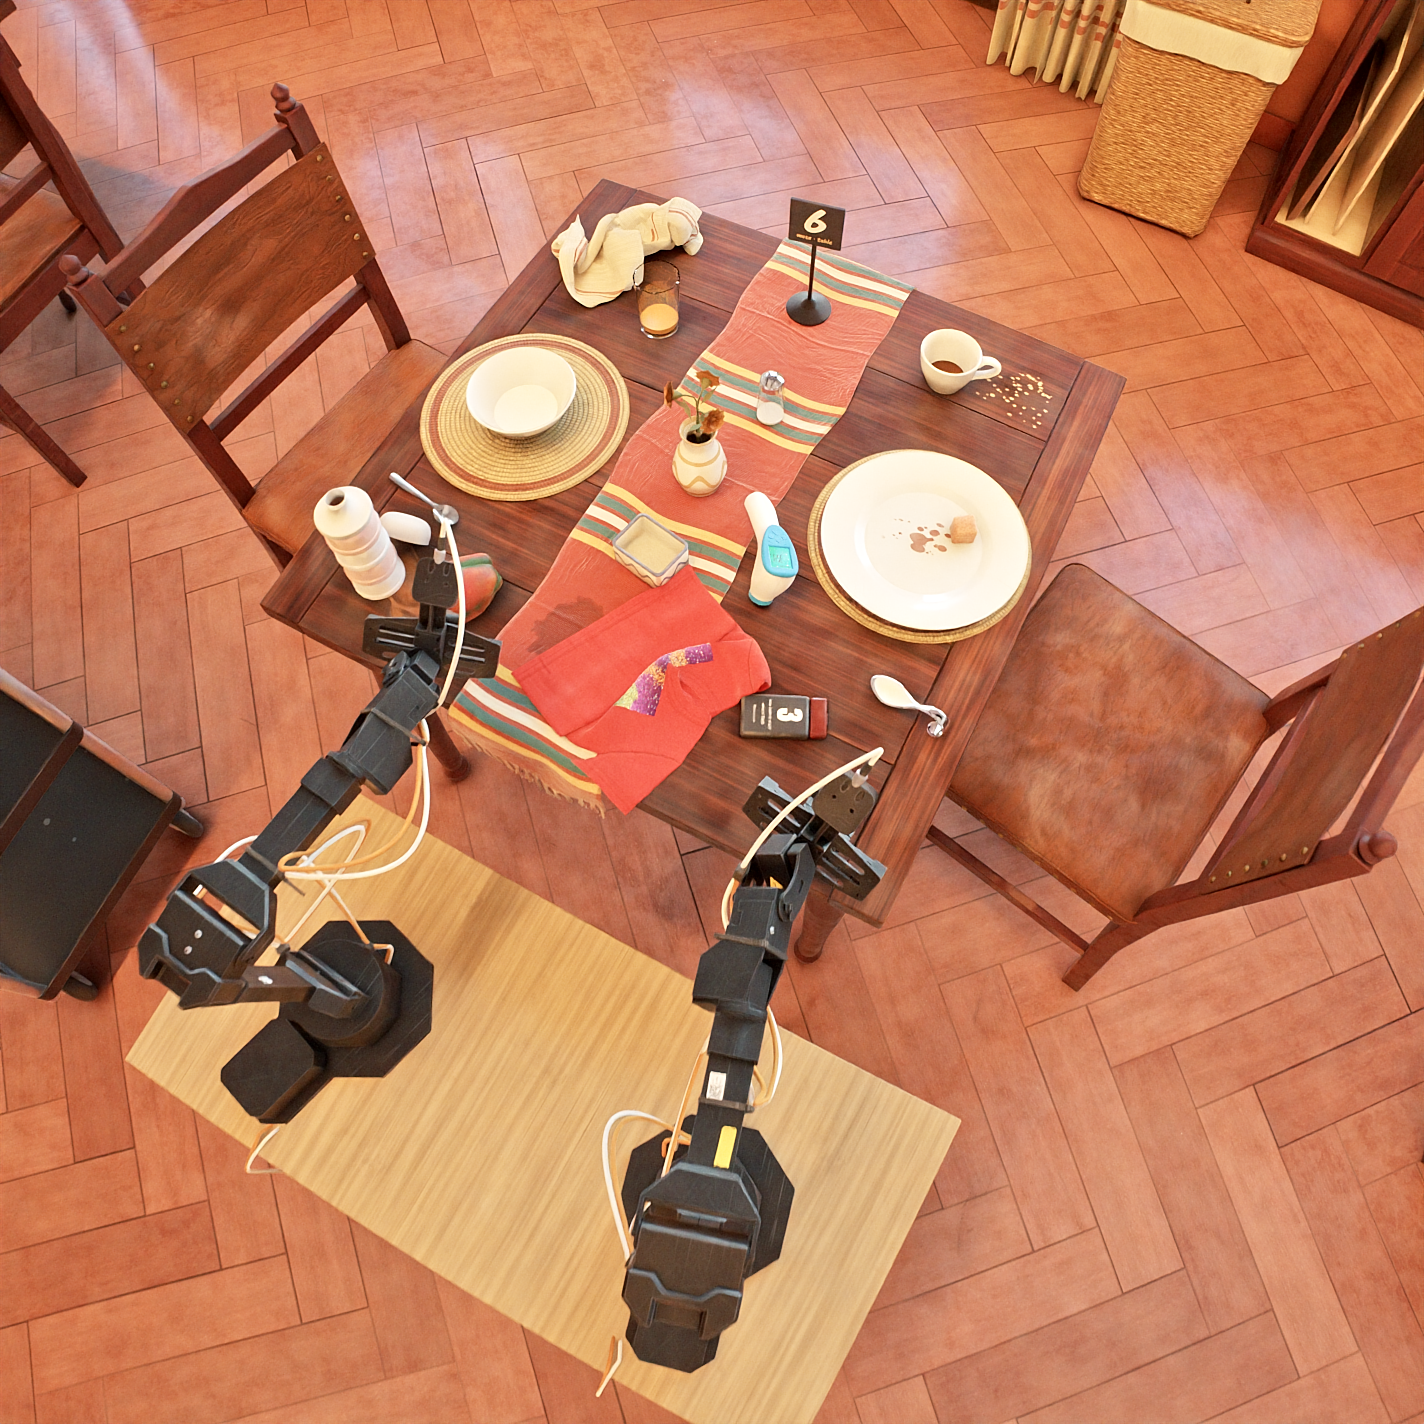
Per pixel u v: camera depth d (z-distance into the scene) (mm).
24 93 1774
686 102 2820
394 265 2584
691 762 1279
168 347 1484
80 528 2296
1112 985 1907
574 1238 1230
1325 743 1309
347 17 3016
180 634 2188
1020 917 1957
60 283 2081
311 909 1183
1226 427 2388
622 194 1646
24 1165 1775
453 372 1500
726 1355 1178
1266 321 2521
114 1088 1832
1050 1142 1802
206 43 2985
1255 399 2422
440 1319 1693
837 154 2733
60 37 3020
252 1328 1680
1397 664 1243
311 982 1159
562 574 1374
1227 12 2054
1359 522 2291
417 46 2946
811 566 1379
